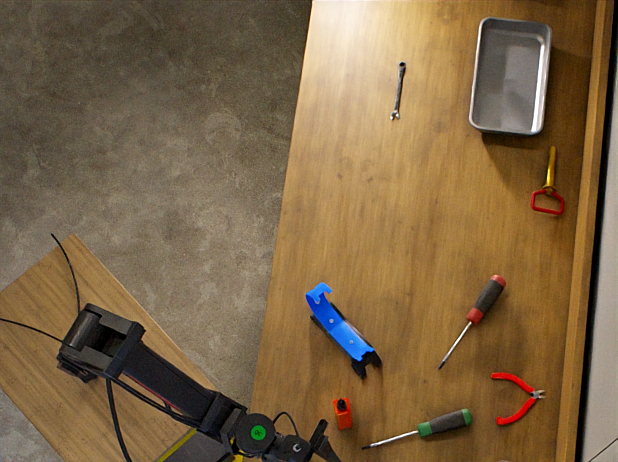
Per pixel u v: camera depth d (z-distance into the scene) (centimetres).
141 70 285.7
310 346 176.5
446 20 189.4
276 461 156.8
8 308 178.6
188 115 283.1
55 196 277.9
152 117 282.9
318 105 185.6
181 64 286.2
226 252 275.1
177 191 278.5
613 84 178.0
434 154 183.9
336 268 179.4
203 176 279.5
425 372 175.7
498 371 175.9
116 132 281.9
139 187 278.7
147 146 281.1
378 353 176.3
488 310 178.1
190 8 289.8
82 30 288.0
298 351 176.3
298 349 176.3
